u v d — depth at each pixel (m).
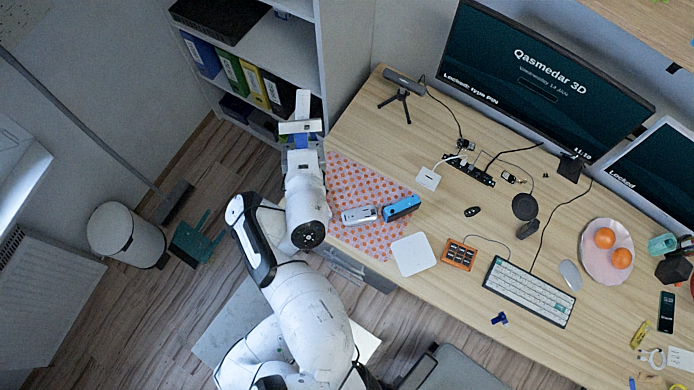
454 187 1.261
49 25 1.007
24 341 1.356
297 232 0.746
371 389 0.557
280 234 0.802
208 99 2.000
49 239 1.375
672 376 1.003
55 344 1.566
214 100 2.050
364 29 1.259
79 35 1.139
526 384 1.672
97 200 1.648
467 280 1.152
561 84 0.874
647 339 1.053
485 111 1.376
